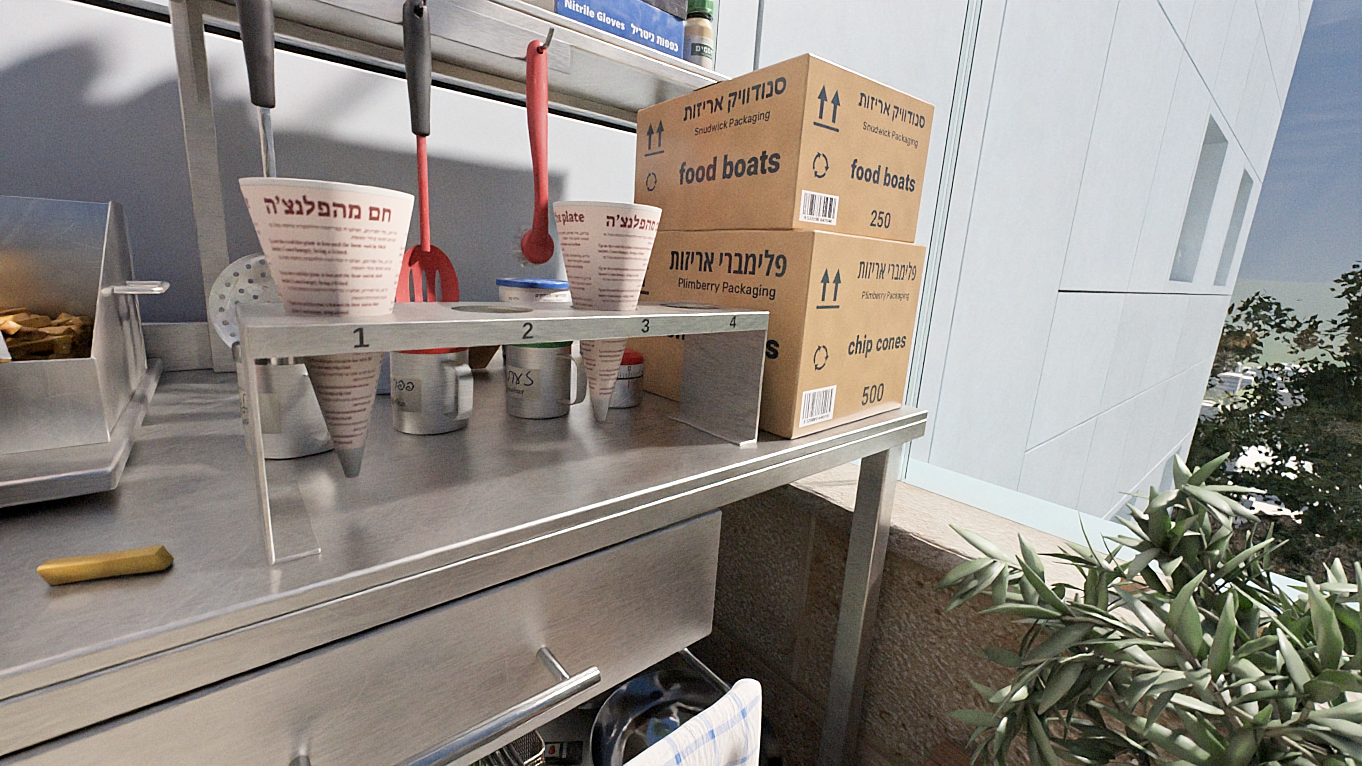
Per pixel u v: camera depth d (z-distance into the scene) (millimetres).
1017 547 699
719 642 1084
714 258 576
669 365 647
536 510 353
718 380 541
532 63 597
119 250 498
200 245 629
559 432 511
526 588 348
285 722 271
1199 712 338
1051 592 337
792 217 495
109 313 424
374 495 361
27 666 206
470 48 714
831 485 867
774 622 961
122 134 638
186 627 235
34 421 346
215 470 387
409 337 296
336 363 308
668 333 414
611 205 383
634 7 716
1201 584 361
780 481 498
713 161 572
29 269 512
